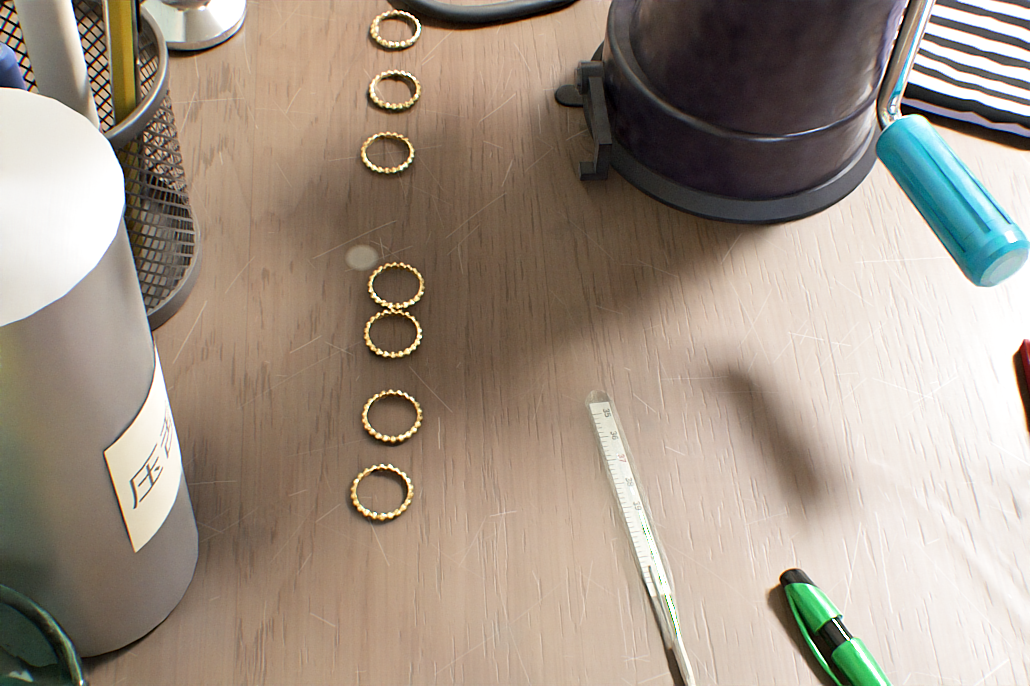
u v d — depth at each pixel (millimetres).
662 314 571
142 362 406
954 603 510
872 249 594
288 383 545
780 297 578
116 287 375
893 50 508
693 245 590
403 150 610
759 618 504
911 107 637
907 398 555
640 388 552
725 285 580
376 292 570
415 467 529
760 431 544
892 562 518
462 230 588
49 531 419
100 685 479
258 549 508
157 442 431
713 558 515
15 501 404
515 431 539
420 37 645
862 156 610
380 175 602
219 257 575
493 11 648
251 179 597
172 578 480
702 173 588
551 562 511
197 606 495
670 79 569
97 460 406
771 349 565
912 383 559
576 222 593
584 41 649
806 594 498
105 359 383
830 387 556
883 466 539
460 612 499
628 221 595
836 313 575
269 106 619
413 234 586
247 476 523
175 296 553
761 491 531
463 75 634
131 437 413
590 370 555
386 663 488
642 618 501
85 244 358
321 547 510
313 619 495
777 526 523
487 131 618
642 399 549
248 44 638
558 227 592
